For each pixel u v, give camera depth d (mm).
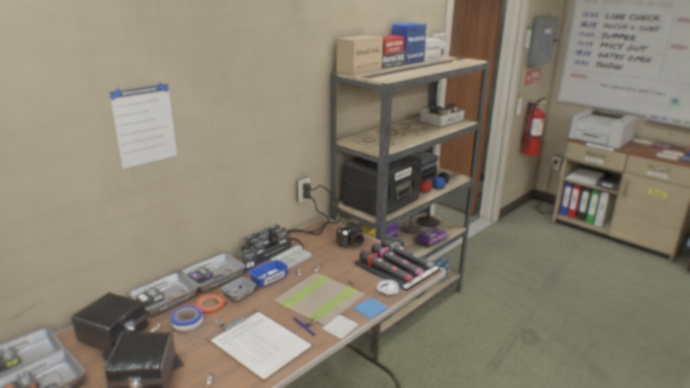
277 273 2131
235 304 1996
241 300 2021
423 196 2814
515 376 2673
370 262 2224
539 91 4262
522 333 2996
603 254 3858
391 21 2671
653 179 3679
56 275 1781
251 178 2290
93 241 1842
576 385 2617
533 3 3746
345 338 1814
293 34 2230
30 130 1593
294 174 2477
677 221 3642
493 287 3437
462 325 3060
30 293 1734
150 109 1855
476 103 4121
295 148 2433
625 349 2874
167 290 2075
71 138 1688
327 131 2558
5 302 1684
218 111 2066
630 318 3136
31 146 1608
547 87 4357
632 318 3136
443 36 3001
